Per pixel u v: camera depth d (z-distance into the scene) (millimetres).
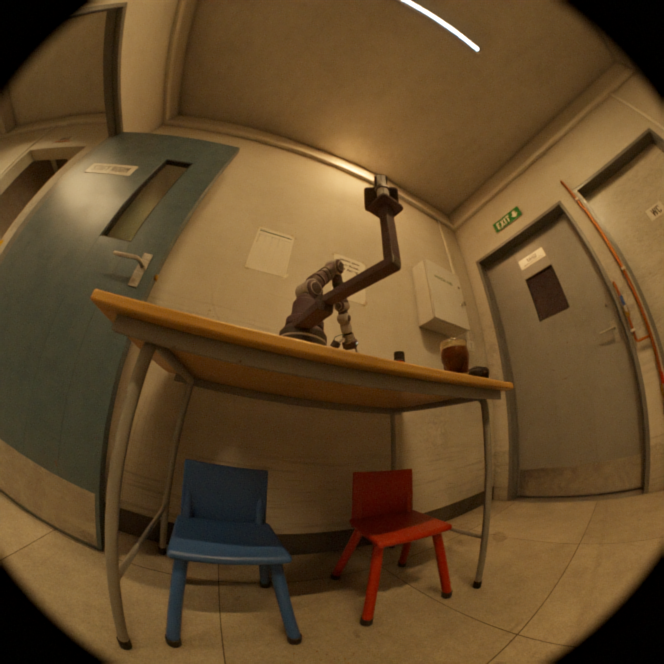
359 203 1671
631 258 615
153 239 728
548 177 1142
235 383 734
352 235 1474
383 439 1027
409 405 932
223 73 1068
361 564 610
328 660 147
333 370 414
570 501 648
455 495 1055
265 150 1519
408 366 448
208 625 195
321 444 909
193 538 315
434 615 266
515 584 274
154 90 842
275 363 376
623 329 675
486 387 573
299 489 798
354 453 947
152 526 360
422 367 463
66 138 749
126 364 698
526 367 1370
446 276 1504
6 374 283
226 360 347
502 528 694
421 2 453
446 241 2061
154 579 284
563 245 1155
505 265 1706
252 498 518
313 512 775
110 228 675
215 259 1022
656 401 352
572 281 1084
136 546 247
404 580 473
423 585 425
